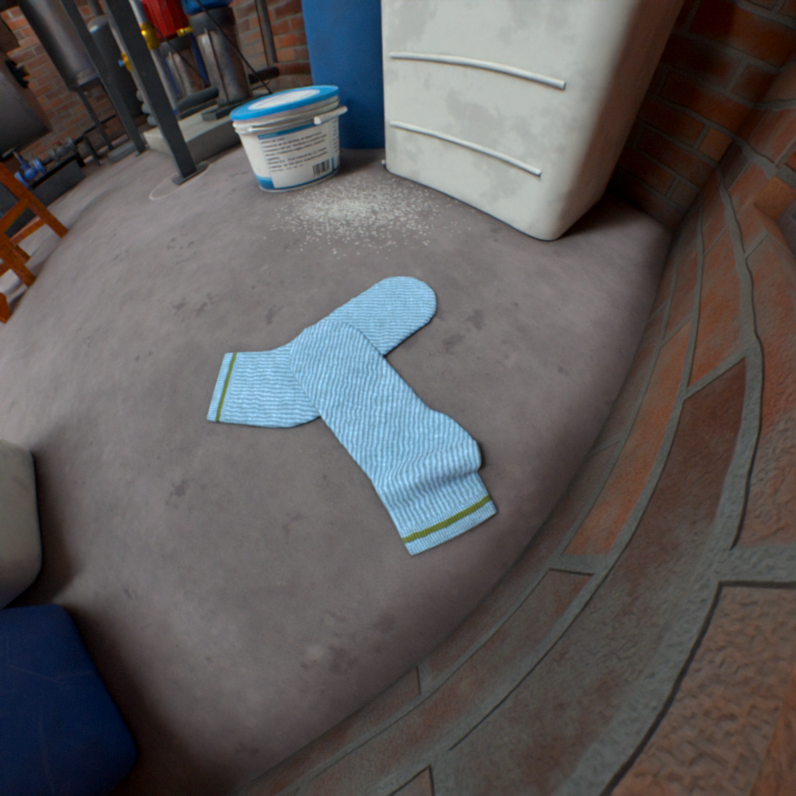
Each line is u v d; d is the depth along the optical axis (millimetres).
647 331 347
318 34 347
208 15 364
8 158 667
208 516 265
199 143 638
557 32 169
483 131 349
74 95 1040
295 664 204
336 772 101
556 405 319
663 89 299
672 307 281
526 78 240
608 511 165
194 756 136
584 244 454
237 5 634
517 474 288
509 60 231
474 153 392
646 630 66
